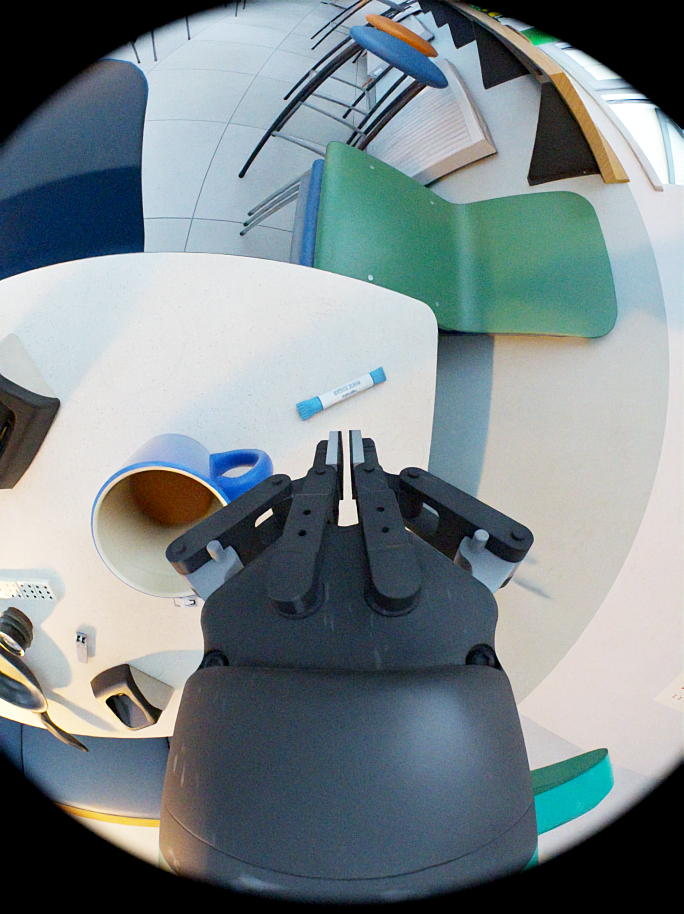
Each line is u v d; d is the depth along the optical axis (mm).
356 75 497
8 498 91
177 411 176
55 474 122
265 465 147
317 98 537
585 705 270
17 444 84
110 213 176
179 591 114
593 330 335
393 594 52
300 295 207
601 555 376
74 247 190
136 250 277
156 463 98
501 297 470
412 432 315
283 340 210
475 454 694
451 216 469
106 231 206
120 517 121
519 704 464
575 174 219
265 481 106
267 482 106
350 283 228
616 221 208
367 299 242
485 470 668
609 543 362
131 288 131
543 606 491
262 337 199
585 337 353
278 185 701
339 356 241
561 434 475
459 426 734
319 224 343
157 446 126
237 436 207
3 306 58
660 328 221
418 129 451
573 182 241
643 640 213
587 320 339
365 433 277
